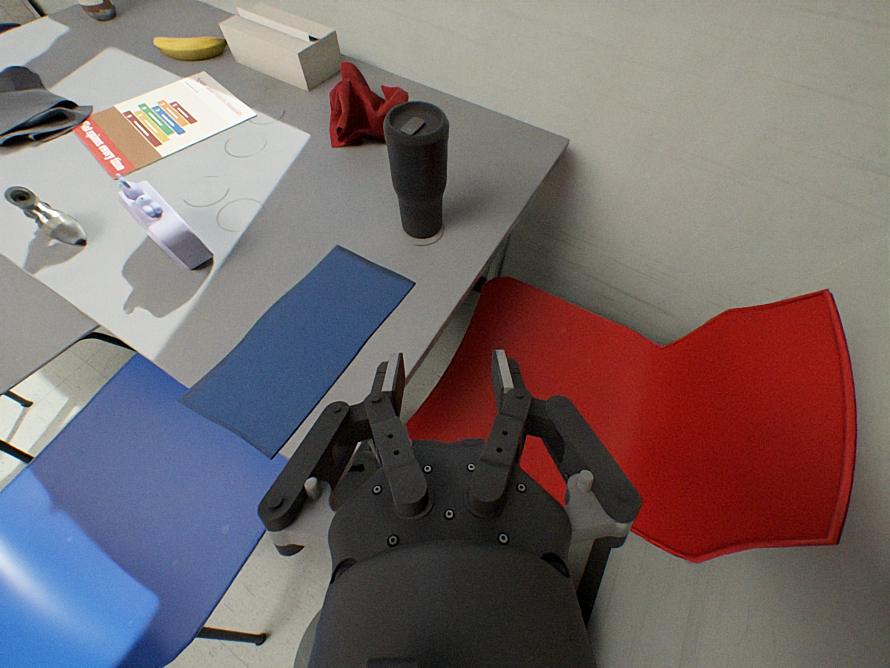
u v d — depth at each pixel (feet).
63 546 1.946
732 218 2.304
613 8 1.817
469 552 0.270
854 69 1.561
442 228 1.865
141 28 2.741
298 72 2.320
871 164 1.767
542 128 2.498
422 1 2.263
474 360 2.545
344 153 2.123
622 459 2.198
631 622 2.304
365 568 0.280
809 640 1.331
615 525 0.397
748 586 1.670
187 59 2.530
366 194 1.966
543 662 0.226
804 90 1.690
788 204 2.083
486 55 2.315
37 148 2.062
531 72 2.253
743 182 2.115
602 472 0.421
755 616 1.568
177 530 2.006
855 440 1.223
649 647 2.052
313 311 1.596
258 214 1.872
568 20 1.951
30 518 1.978
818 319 1.508
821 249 2.175
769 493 1.346
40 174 1.963
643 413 2.308
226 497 2.070
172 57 2.530
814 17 1.508
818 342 1.481
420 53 2.537
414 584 0.253
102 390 2.275
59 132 2.127
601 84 2.105
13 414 3.698
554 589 0.276
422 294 1.666
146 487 2.111
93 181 1.950
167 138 2.125
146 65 2.502
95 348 4.071
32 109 2.137
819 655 1.279
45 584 1.834
